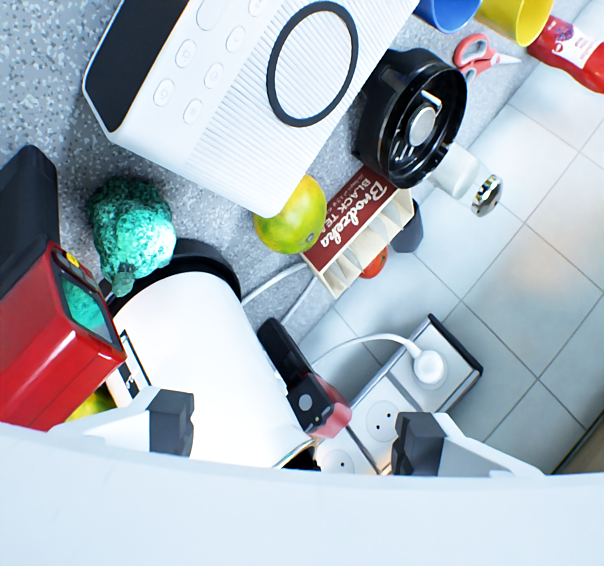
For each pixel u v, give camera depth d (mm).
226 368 317
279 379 678
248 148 255
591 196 546
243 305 489
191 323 334
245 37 207
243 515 53
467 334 572
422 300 616
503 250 584
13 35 204
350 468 537
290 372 510
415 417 109
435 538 50
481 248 600
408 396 546
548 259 551
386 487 61
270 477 62
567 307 521
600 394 470
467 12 313
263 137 257
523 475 79
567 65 539
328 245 478
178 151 224
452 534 51
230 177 260
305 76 248
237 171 260
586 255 528
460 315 584
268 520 52
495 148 636
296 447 279
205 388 303
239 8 194
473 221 618
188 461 64
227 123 233
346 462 542
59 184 279
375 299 649
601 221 530
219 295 372
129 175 314
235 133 242
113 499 52
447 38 455
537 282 549
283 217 383
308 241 409
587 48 514
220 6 187
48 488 51
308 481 62
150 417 98
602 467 333
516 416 510
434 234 639
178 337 325
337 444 555
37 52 219
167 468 60
